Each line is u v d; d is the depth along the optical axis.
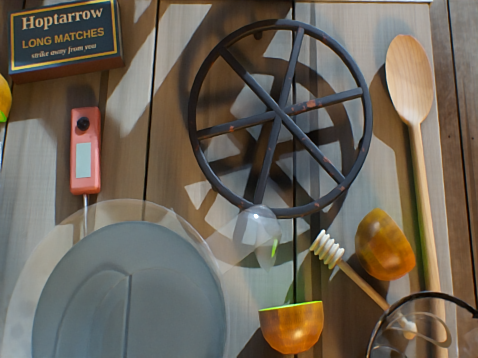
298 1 0.581
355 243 0.479
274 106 0.529
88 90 0.557
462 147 1.430
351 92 0.531
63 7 0.561
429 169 0.527
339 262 0.491
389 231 0.455
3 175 0.534
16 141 0.543
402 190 0.522
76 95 0.556
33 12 0.560
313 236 0.511
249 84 0.536
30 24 0.556
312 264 0.504
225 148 0.538
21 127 0.547
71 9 0.560
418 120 0.530
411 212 0.516
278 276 0.503
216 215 0.520
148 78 0.560
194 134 0.522
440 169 0.527
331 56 0.562
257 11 0.580
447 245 0.506
